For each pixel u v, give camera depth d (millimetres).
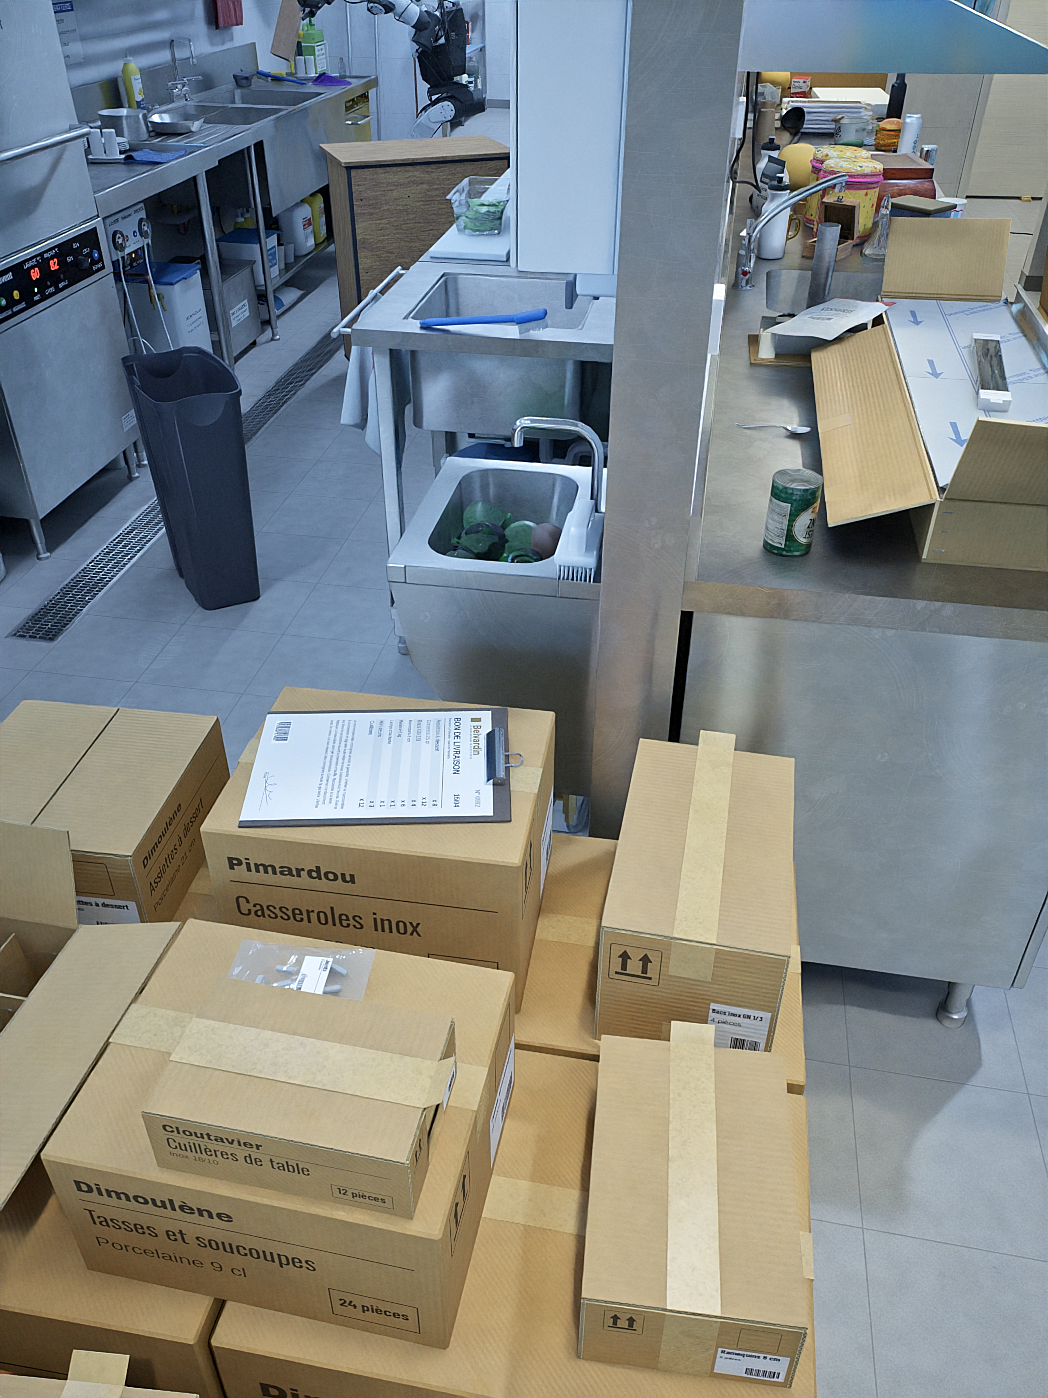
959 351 2090
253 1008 1045
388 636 3141
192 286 4393
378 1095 967
